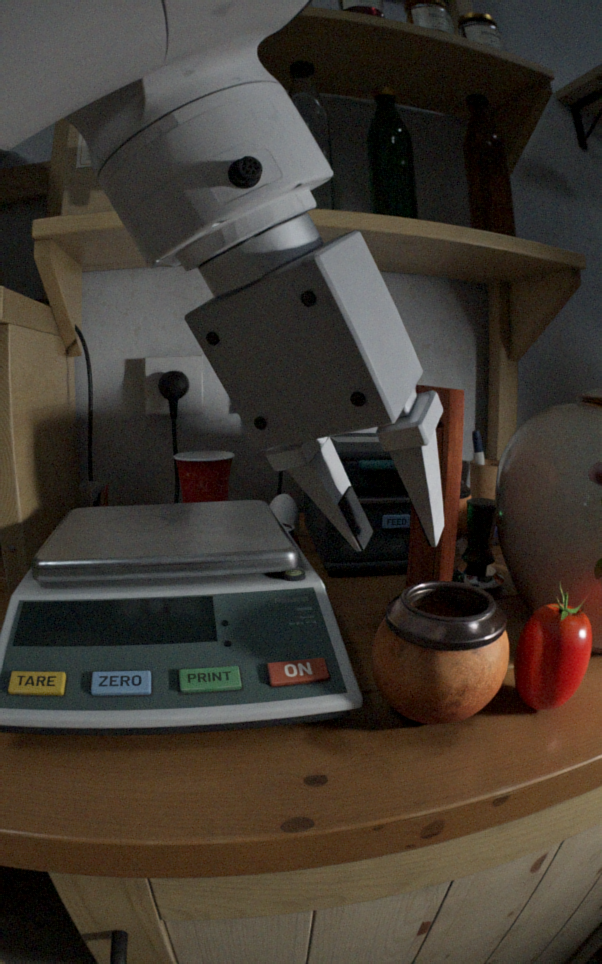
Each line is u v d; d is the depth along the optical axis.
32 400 0.532
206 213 0.161
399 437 0.213
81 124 0.161
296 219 0.184
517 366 0.768
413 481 0.229
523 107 0.566
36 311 0.530
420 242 0.557
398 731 0.298
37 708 0.267
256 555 0.374
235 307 0.202
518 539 0.360
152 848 0.212
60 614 0.332
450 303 0.783
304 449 0.248
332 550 0.543
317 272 0.175
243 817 0.232
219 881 0.234
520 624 0.425
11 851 0.206
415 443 0.211
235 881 0.235
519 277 0.683
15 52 0.072
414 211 0.742
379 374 0.194
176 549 0.381
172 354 0.755
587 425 0.316
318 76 0.608
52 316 0.596
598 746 0.250
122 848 0.210
